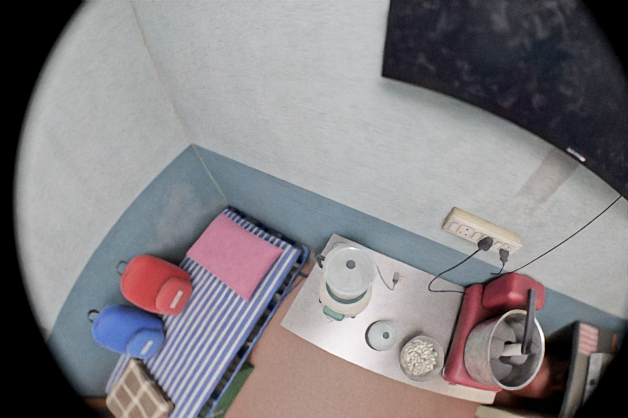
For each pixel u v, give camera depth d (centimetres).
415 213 61.8
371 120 45.3
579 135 17.6
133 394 53.2
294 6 30.7
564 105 16.9
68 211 45.3
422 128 40.6
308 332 71.1
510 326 54.4
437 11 18.6
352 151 55.4
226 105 64.3
